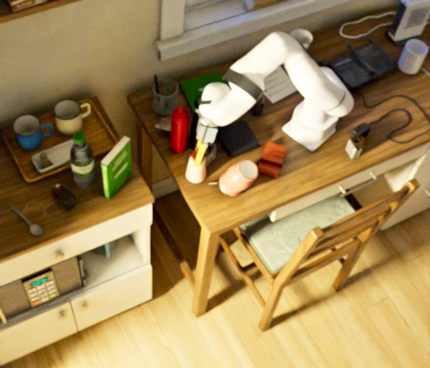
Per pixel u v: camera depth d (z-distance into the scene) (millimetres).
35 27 1822
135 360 2456
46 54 1922
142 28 2036
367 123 2230
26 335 2247
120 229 1990
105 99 2212
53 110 1975
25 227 1842
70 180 1943
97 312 2388
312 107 2041
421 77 2378
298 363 2500
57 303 2205
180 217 2828
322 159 2126
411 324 2629
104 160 1782
